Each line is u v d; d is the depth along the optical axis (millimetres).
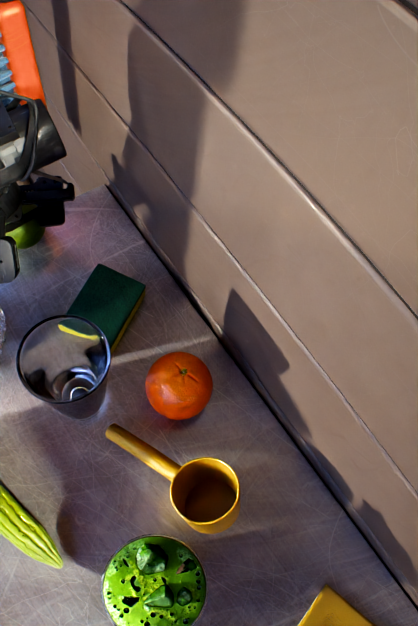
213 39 335
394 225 284
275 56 293
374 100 248
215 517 527
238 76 334
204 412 595
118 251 675
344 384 427
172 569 423
